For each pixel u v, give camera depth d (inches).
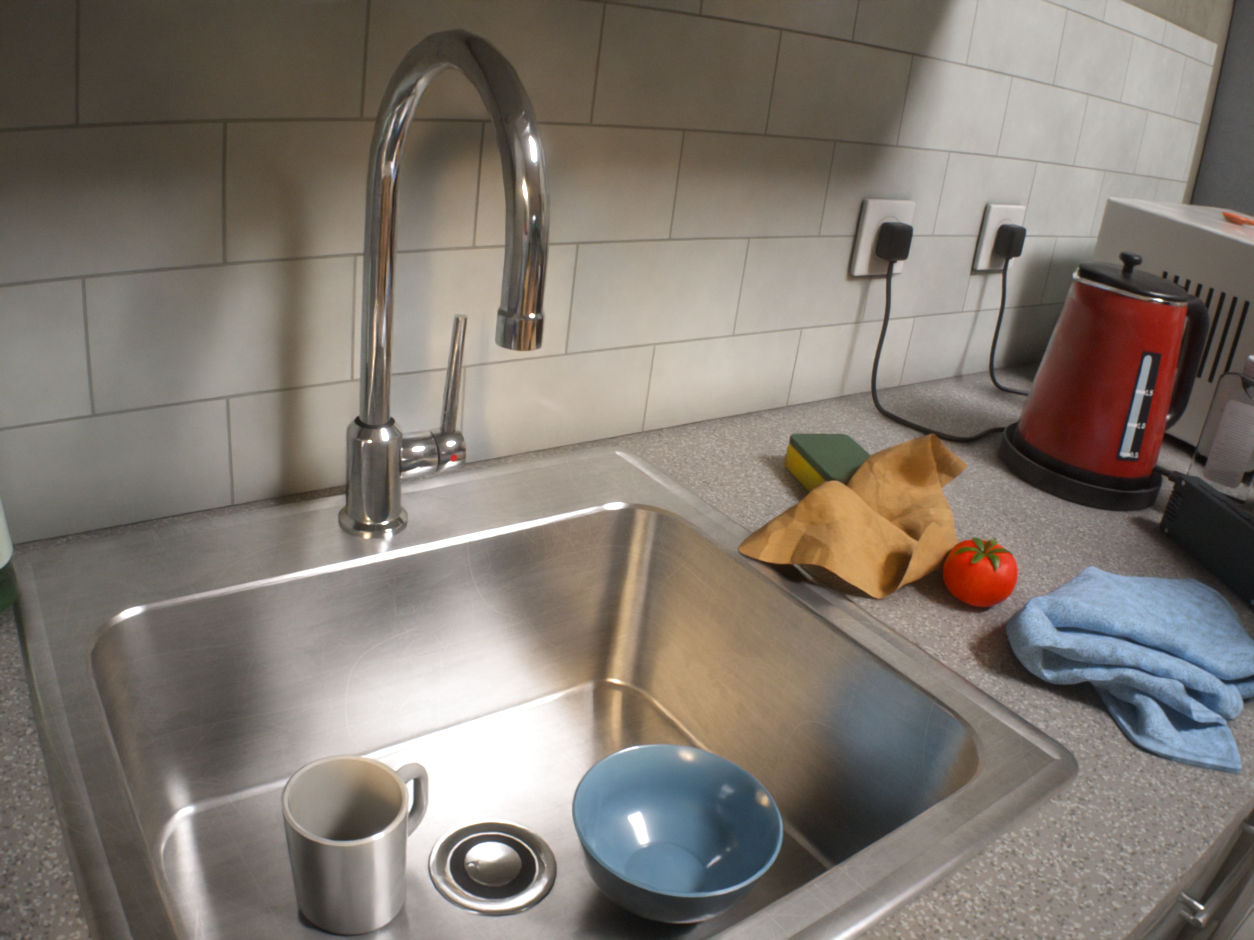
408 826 25.35
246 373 27.42
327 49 25.03
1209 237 41.07
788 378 41.63
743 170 35.53
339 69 25.47
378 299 25.76
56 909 14.86
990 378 50.18
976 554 28.14
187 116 23.55
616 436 37.13
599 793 26.62
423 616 28.76
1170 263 42.92
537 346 20.09
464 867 25.56
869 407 43.57
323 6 24.46
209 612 24.52
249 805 26.44
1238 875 31.39
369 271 25.49
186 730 25.12
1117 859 19.19
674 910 23.00
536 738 31.02
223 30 23.17
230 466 28.23
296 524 28.13
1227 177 57.75
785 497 34.07
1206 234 41.17
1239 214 53.14
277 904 23.43
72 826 16.50
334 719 28.01
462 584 29.24
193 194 24.48
